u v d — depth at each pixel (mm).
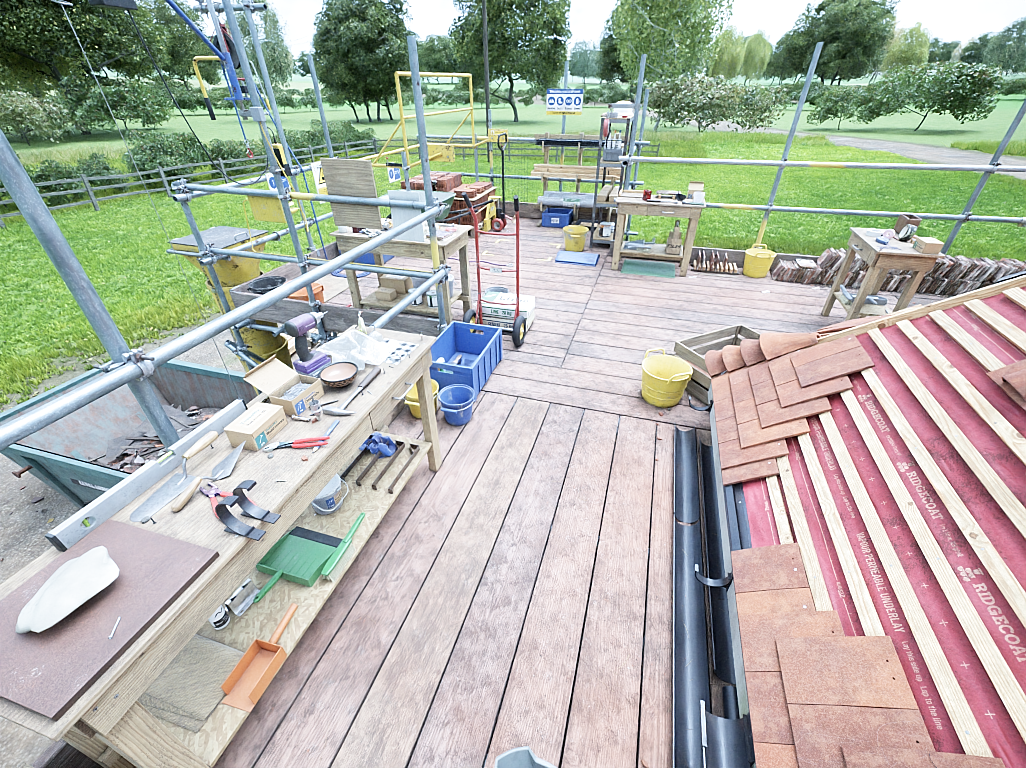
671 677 1624
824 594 1335
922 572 1236
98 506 1206
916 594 1209
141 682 992
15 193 1075
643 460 2543
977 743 938
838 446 1682
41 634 966
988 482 1268
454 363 3360
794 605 1352
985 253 13011
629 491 2351
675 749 1433
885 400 1694
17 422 1099
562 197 6477
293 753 1449
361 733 1490
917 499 1392
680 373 3027
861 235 3566
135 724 1020
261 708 1552
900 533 1348
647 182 22603
